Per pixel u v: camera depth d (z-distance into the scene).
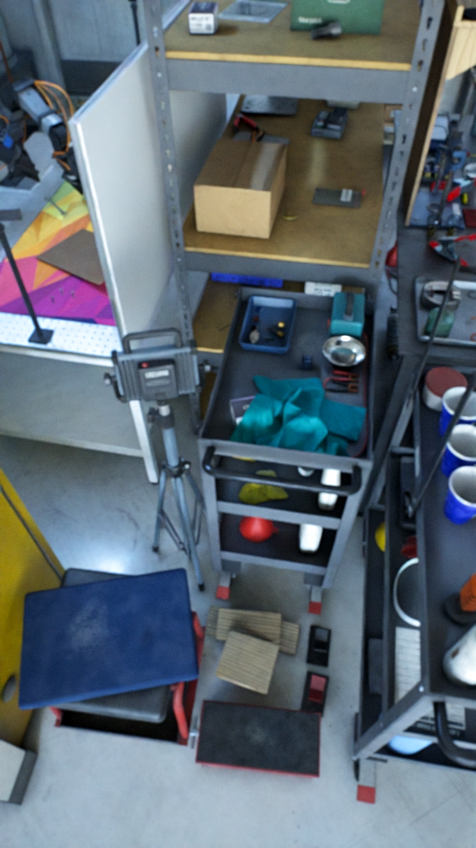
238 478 1.157
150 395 1.190
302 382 1.382
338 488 1.133
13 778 1.422
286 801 1.483
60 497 2.101
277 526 1.769
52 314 1.696
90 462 2.202
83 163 1.124
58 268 1.846
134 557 1.942
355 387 1.377
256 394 1.304
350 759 1.544
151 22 1.144
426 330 1.396
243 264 1.587
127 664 1.272
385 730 1.092
